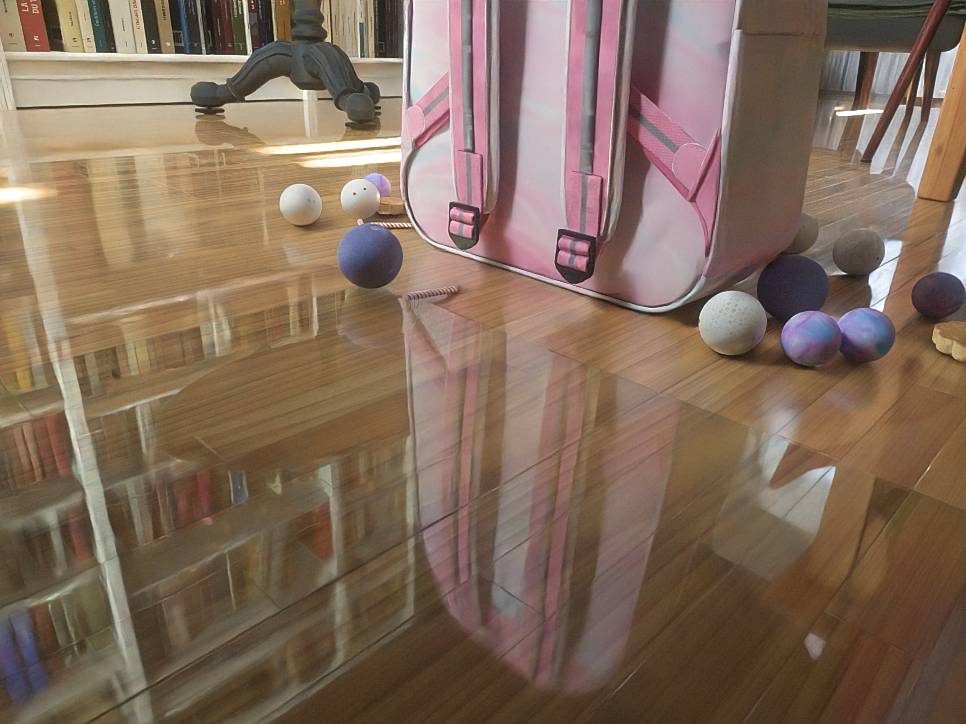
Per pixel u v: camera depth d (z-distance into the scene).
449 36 0.568
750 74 0.449
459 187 0.615
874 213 0.924
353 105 1.493
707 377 0.441
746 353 0.478
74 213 0.754
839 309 0.569
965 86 0.959
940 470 0.352
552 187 0.568
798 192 0.511
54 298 0.521
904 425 0.393
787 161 0.485
